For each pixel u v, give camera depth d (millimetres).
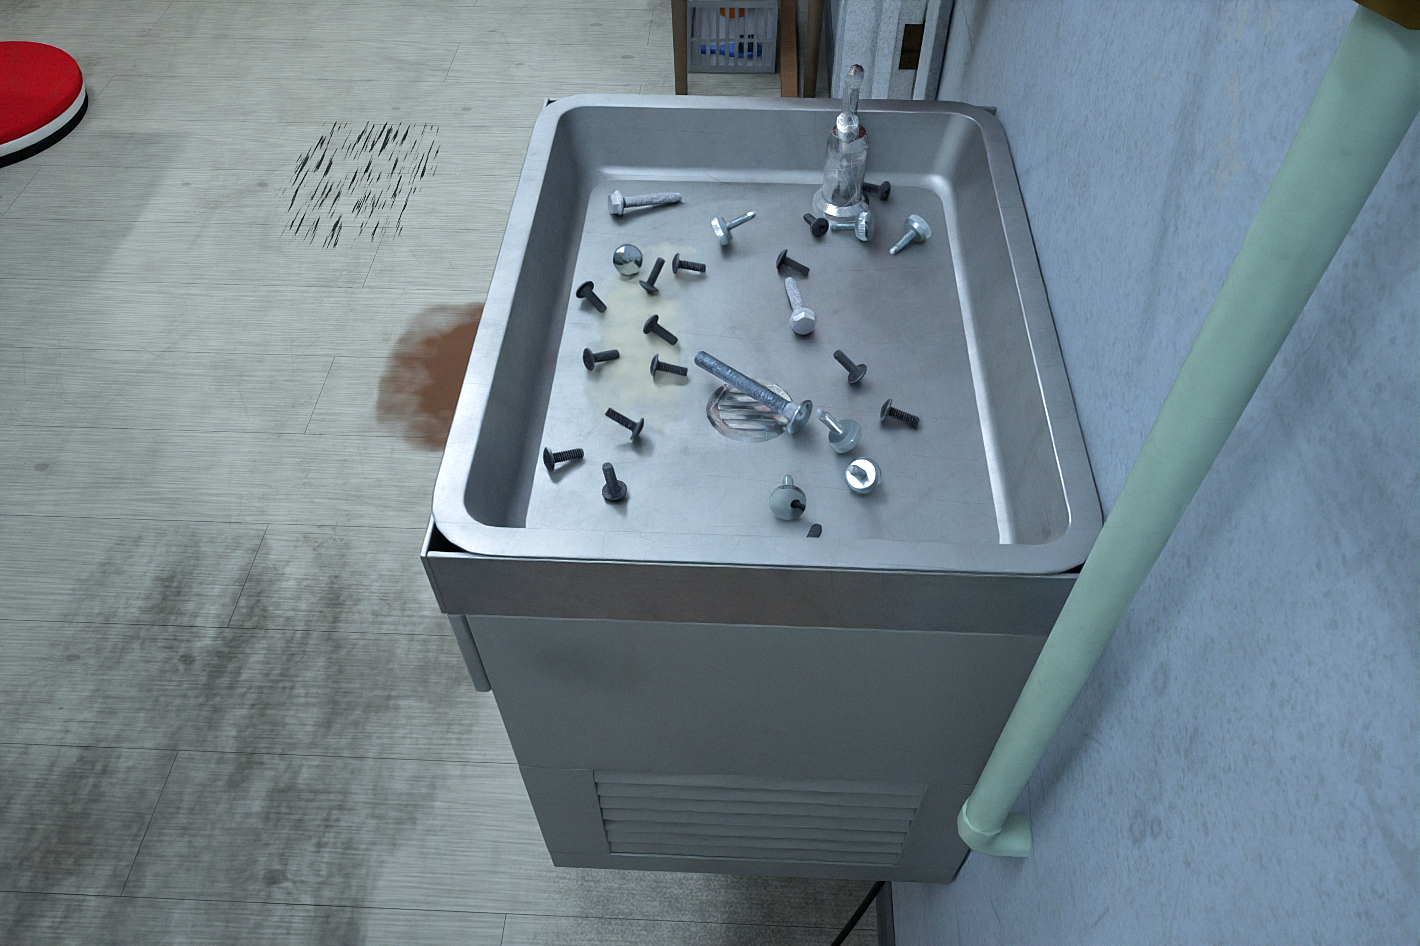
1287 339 331
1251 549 350
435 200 2047
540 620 515
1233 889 355
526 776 667
